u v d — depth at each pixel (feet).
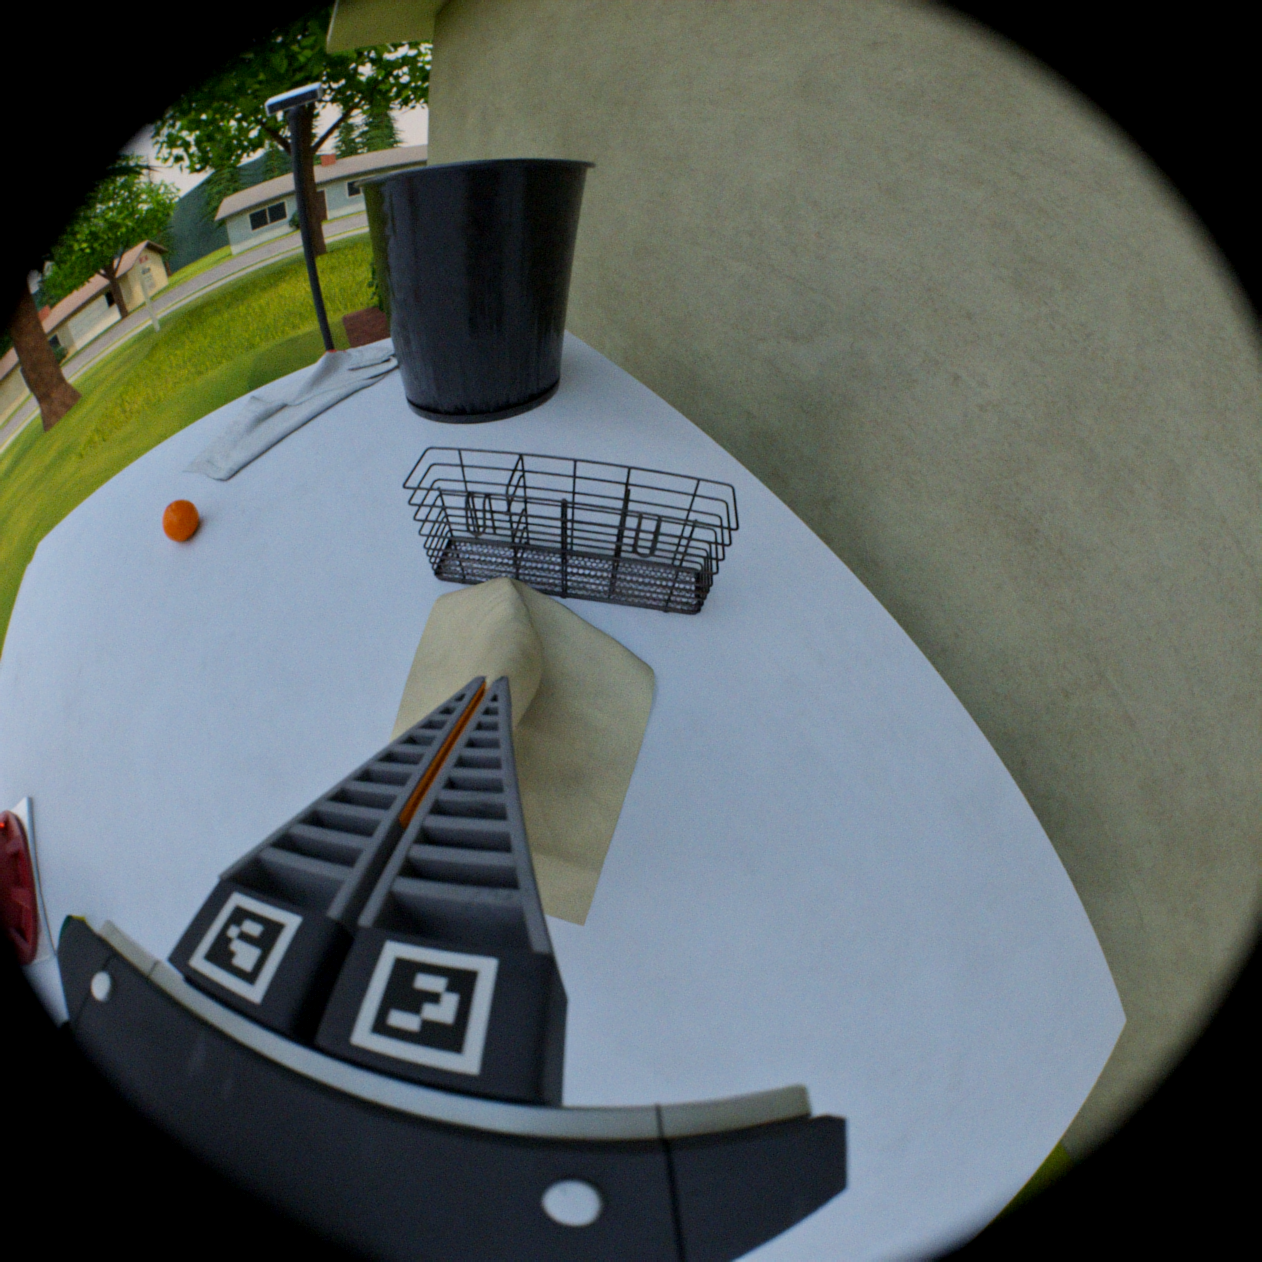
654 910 0.854
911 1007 0.721
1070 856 1.594
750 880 0.912
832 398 2.122
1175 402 0.577
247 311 10.209
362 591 1.176
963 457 1.636
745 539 1.500
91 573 0.972
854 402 2.018
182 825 0.690
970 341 1.300
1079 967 0.700
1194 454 0.583
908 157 0.900
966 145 0.646
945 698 1.265
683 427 1.840
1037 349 1.047
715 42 0.895
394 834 0.238
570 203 1.058
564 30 1.224
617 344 3.462
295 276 13.237
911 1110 0.519
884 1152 0.438
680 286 2.537
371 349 1.960
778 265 1.874
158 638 0.939
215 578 1.106
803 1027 0.707
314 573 1.183
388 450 1.533
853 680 1.251
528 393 1.680
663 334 2.949
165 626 0.968
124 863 0.543
